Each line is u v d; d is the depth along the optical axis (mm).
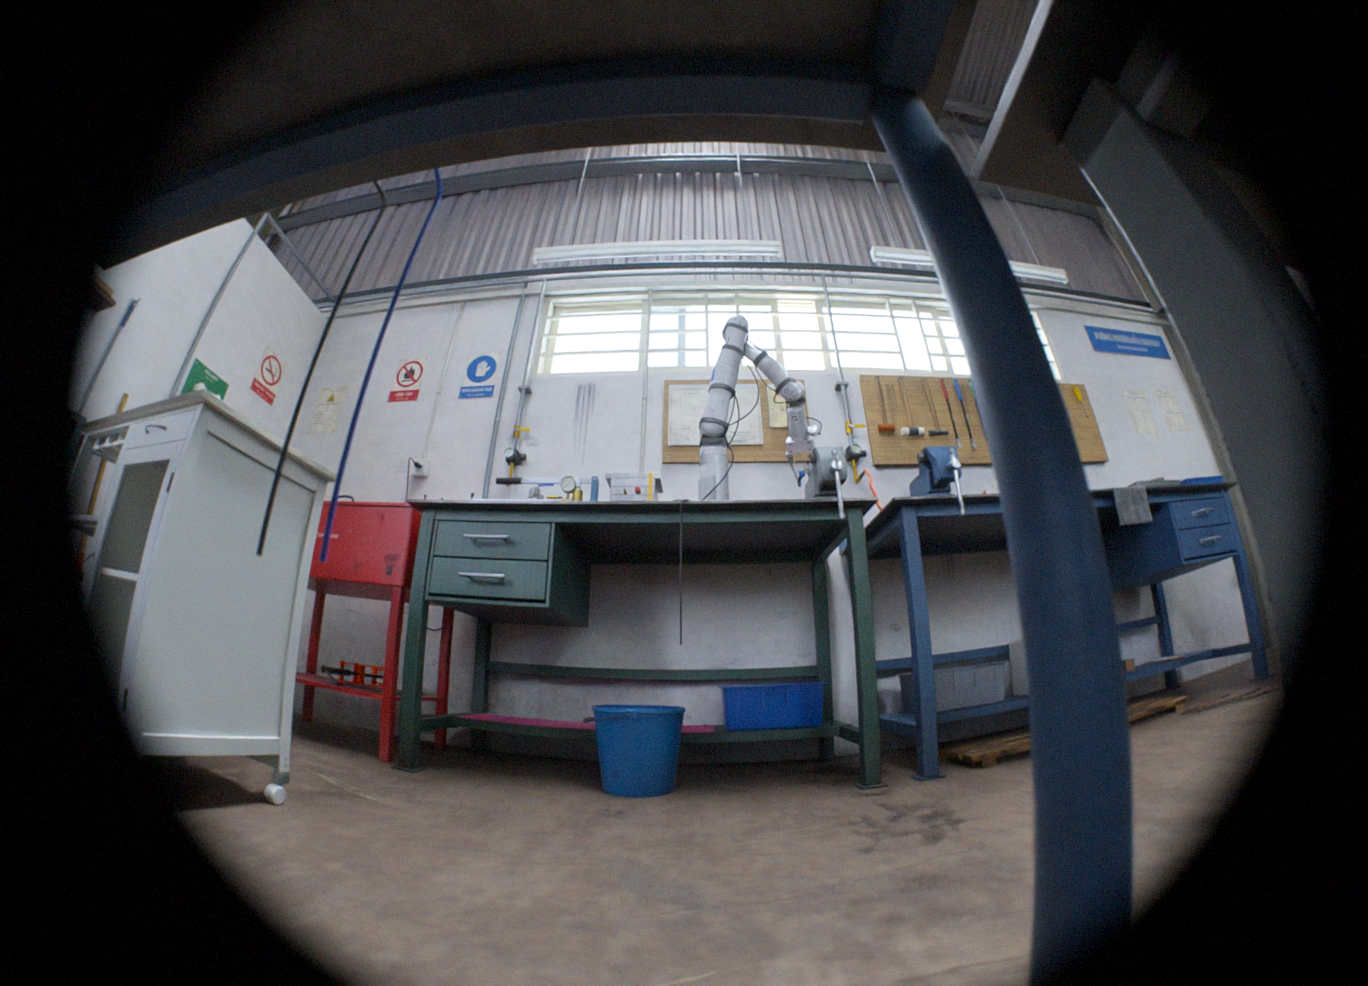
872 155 3582
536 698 1919
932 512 1559
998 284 255
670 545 1961
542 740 1849
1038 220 3317
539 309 2643
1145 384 2538
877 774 1241
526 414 2444
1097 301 2727
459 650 1989
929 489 1561
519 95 360
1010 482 226
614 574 2134
